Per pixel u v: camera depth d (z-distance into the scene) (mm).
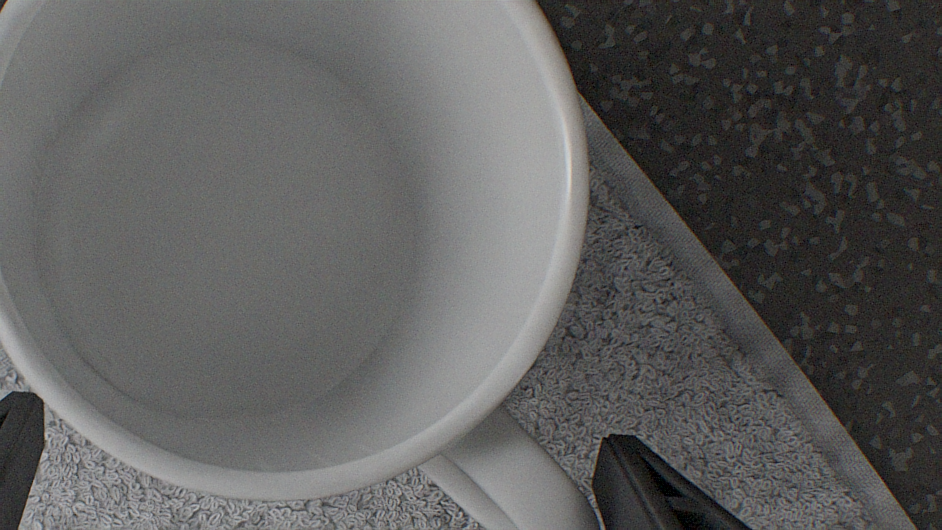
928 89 265
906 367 269
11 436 177
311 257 246
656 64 260
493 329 178
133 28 208
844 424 269
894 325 268
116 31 204
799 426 264
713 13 260
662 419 261
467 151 201
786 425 264
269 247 245
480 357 176
